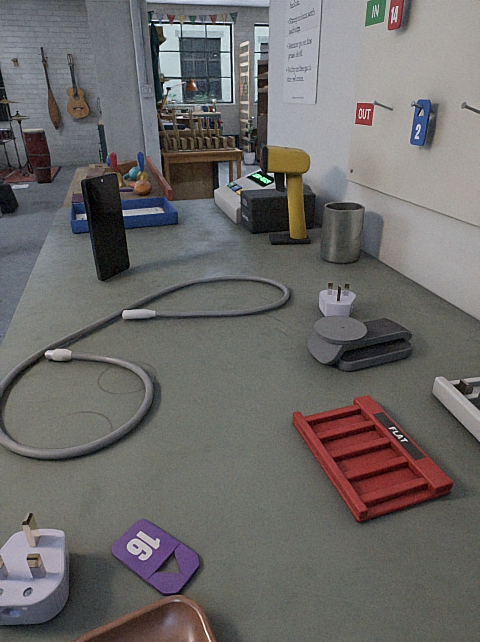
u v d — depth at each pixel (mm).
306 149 1058
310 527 311
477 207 557
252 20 7898
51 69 7423
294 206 867
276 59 1164
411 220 708
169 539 301
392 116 699
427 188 642
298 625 254
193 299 658
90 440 392
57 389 460
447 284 647
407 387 458
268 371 486
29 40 7170
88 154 8154
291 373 482
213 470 359
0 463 368
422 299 651
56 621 257
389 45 683
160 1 7274
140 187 1505
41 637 250
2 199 4839
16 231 4253
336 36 855
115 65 3515
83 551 296
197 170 4485
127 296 670
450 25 559
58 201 5434
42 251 866
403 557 291
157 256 833
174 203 1235
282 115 1176
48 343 545
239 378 475
